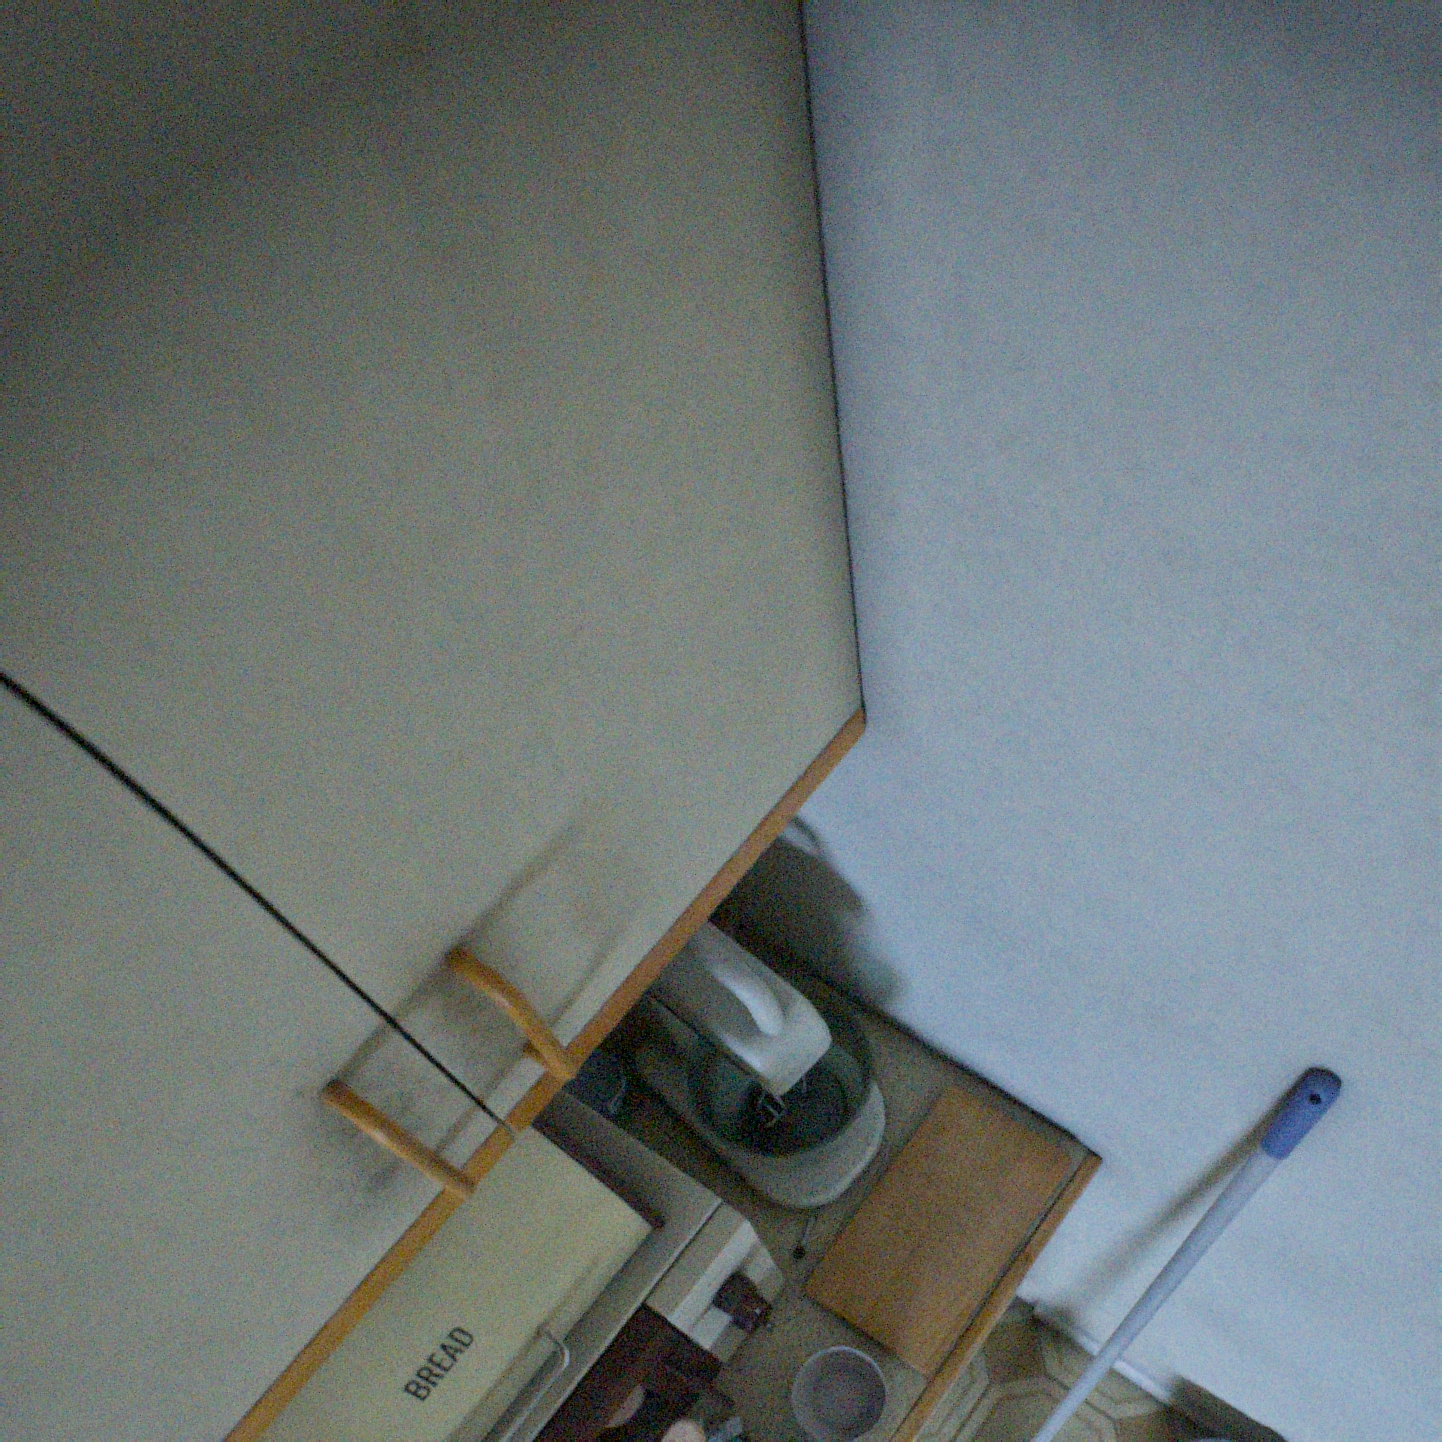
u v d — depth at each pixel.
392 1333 0.803
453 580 0.455
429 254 0.393
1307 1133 0.886
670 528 0.543
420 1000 0.582
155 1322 0.553
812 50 0.489
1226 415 0.480
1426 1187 0.896
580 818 0.609
